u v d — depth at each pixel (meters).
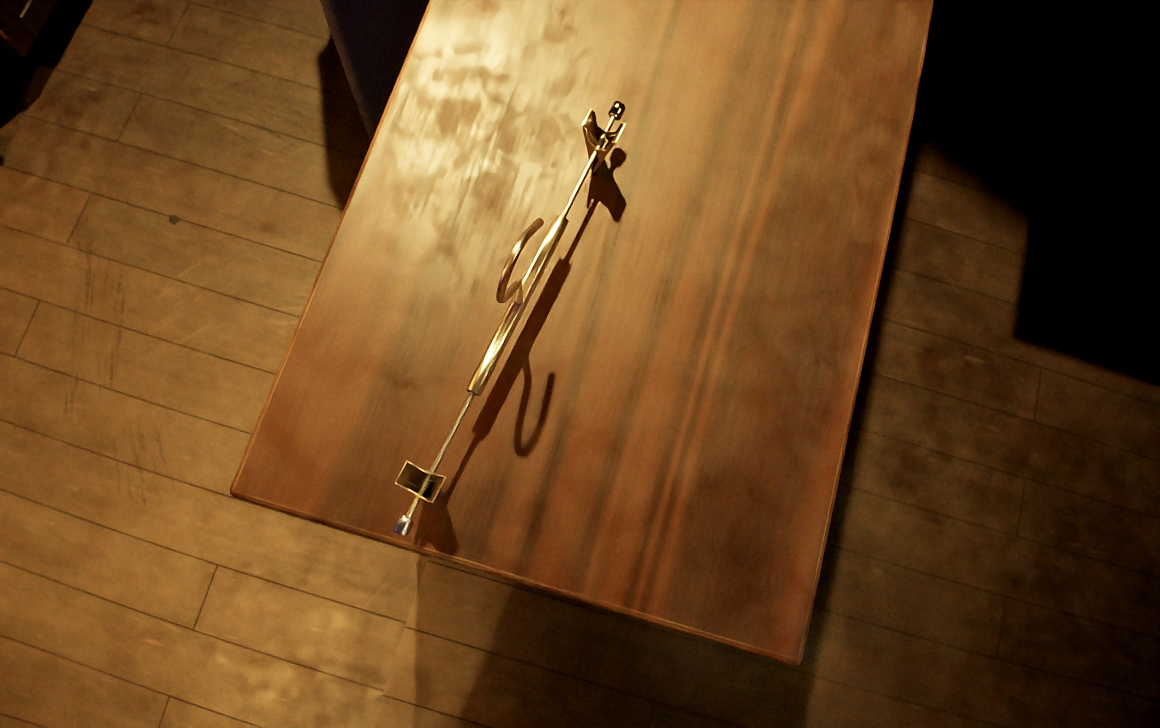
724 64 0.668
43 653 1.338
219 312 1.514
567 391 0.588
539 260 0.569
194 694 1.344
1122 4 1.588
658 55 0.665
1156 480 1.578
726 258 0.625
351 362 0.581
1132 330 1.658
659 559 0.563
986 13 1.724
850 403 0.603
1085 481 1.566
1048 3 1.650
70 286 1.503
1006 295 1.653
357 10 1.230
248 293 1.527
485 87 0.645
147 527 1.407
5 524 1.385
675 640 1.431
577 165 0.634
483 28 0.658
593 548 0.561
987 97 1.771
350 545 1.427
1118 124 1.787
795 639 0.557
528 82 0.649
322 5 1.217
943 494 1.536
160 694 1.339
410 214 0.613
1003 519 1.533
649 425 0.587
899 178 0.655
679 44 0.669
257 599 1.392
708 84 0.662
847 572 1.485
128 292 1.509
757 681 1.424
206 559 1.402
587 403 0.587
